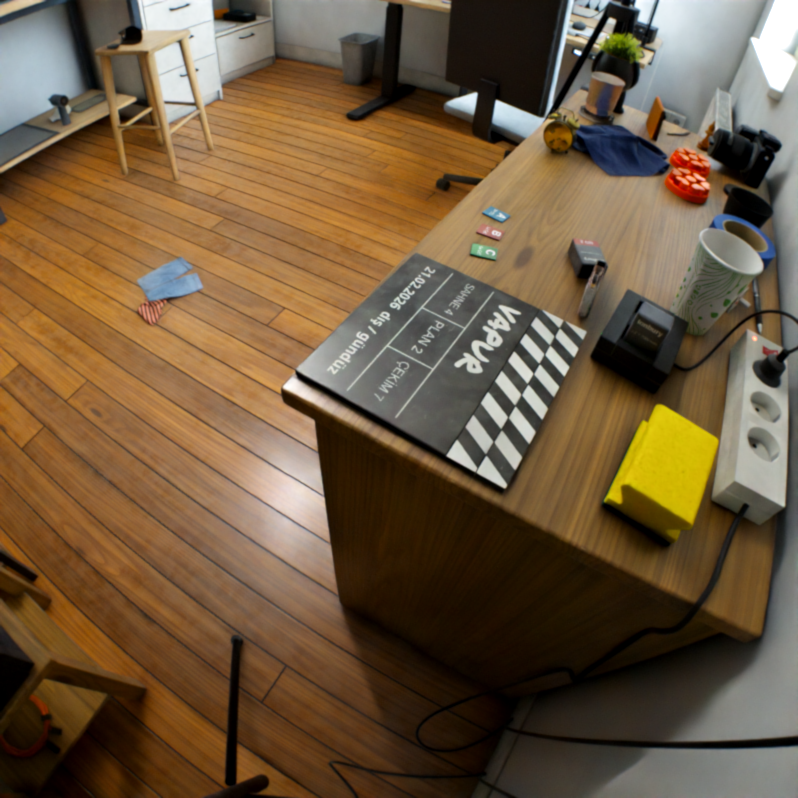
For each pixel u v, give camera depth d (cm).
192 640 100.8
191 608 105.1
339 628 106.1
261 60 306.1
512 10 126.9
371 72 295.9
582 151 80.9
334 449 51.6
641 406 47.2
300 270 175.9
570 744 61.3
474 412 44.4
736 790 27.2
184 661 97.8
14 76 200.4
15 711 55.0
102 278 167.7
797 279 60.2
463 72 154.3
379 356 47.1
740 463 39.4
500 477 40.5
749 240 69.4
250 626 104.3
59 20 204.1
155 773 82.8
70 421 130.9
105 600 103.2
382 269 179.3
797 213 68.0
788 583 35.7
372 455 48.2
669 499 36.0
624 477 37.6
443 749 91.6
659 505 35.9
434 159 235.1
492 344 49.3
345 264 179.5
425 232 195.5
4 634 58.2
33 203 197.6
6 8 135.2
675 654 48.9
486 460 41.4
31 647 59.8
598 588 44.4
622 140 79.3
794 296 59.4
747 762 28.1
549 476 41.8
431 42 272.6
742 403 43.8
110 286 165.3
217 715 92.0
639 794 38.5
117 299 161.5
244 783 61.5
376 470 50.0
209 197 202.4
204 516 118.9
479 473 40.6
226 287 168.1
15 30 186.3
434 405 44.3
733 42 191.0
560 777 57.3
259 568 112.6
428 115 269.9
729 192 71.9
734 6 178.6
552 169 75.5
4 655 51.8
